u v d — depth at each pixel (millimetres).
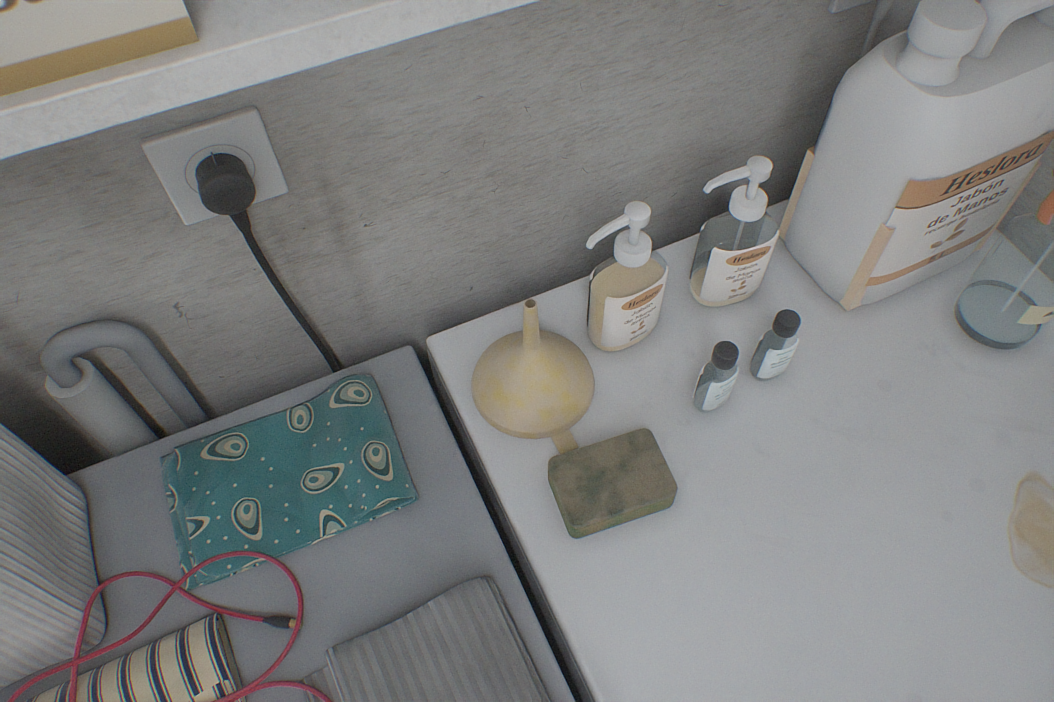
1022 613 630
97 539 677
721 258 729
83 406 675
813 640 622
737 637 624
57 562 589
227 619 639
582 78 698
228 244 672
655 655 618
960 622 627
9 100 270
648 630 628
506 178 754
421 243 773
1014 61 624
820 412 730
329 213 693
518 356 697
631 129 776
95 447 800
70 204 580
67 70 274
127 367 732
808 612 633
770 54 778
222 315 733
